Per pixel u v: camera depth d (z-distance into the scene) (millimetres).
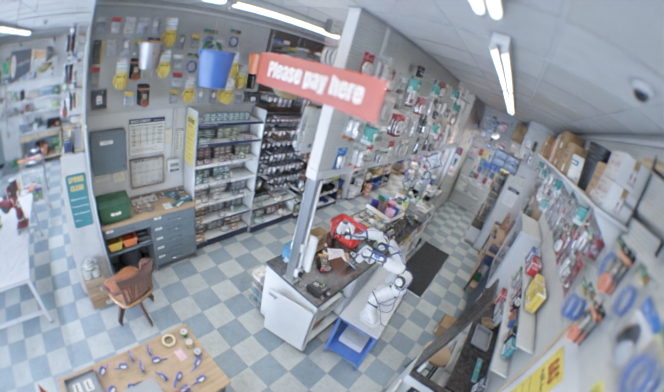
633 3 219
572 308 950
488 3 663
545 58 1024
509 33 977
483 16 742
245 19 2868
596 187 1176
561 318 1260
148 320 2333
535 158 4682
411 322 3535
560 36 686
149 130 2663
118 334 2096
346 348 2786
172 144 2997
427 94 3064
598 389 418
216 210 3958
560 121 2766
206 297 3039
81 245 2093
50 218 2806
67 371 1390
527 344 1421
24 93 3024
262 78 1567
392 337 3231
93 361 1673
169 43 2191
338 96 1266
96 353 1767
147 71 2298
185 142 3124
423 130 3033
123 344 2030
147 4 1869
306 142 2223
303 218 2281
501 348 1749
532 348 1387
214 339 2565
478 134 7383
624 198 904
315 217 5452
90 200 2052
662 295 415
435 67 2896
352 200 6573
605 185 1043
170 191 3238
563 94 1471
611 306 771
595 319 786
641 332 389
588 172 1434
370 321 2509
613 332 525
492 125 6926
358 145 2197
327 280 2736
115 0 1589
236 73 3100
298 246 2389
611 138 1475
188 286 3085
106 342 1939
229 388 2115
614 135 1466
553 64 1035
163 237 3009
